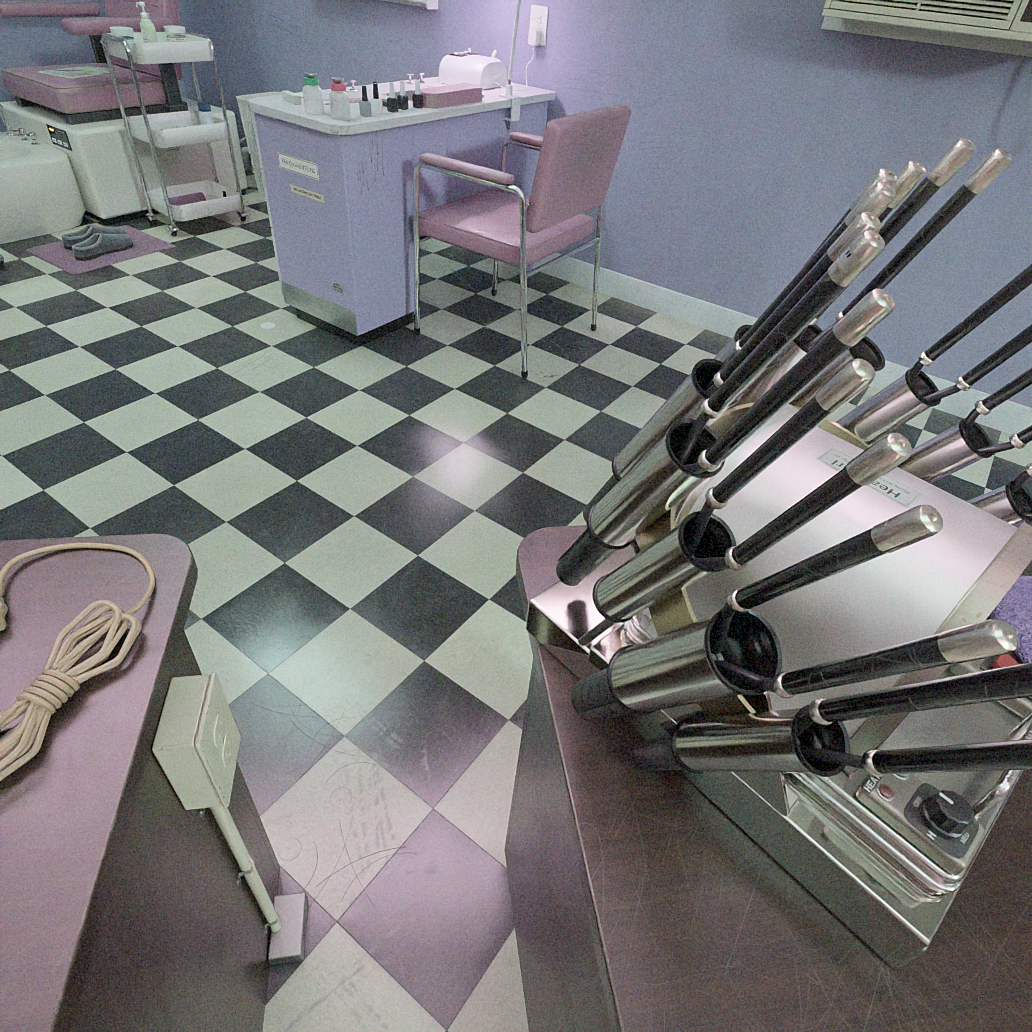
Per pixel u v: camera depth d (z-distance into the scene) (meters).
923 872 0.394
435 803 1.227
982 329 2.301
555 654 0.576
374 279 2.418
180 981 0.649
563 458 2.082
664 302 2.940
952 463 0.518
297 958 1.015
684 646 0.352
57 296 2.668
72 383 2.198
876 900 0.392
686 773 0.499
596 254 2.587
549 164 1.985
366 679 1.418
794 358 0.474
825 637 0.405
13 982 0.379
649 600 0.404
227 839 0.806
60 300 2.643
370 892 1.106
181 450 1.970
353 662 1.449
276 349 2.472
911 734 0.455
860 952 0.423
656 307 2.975
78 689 0.522
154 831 0.603
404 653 1.477
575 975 0.652
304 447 2.026
